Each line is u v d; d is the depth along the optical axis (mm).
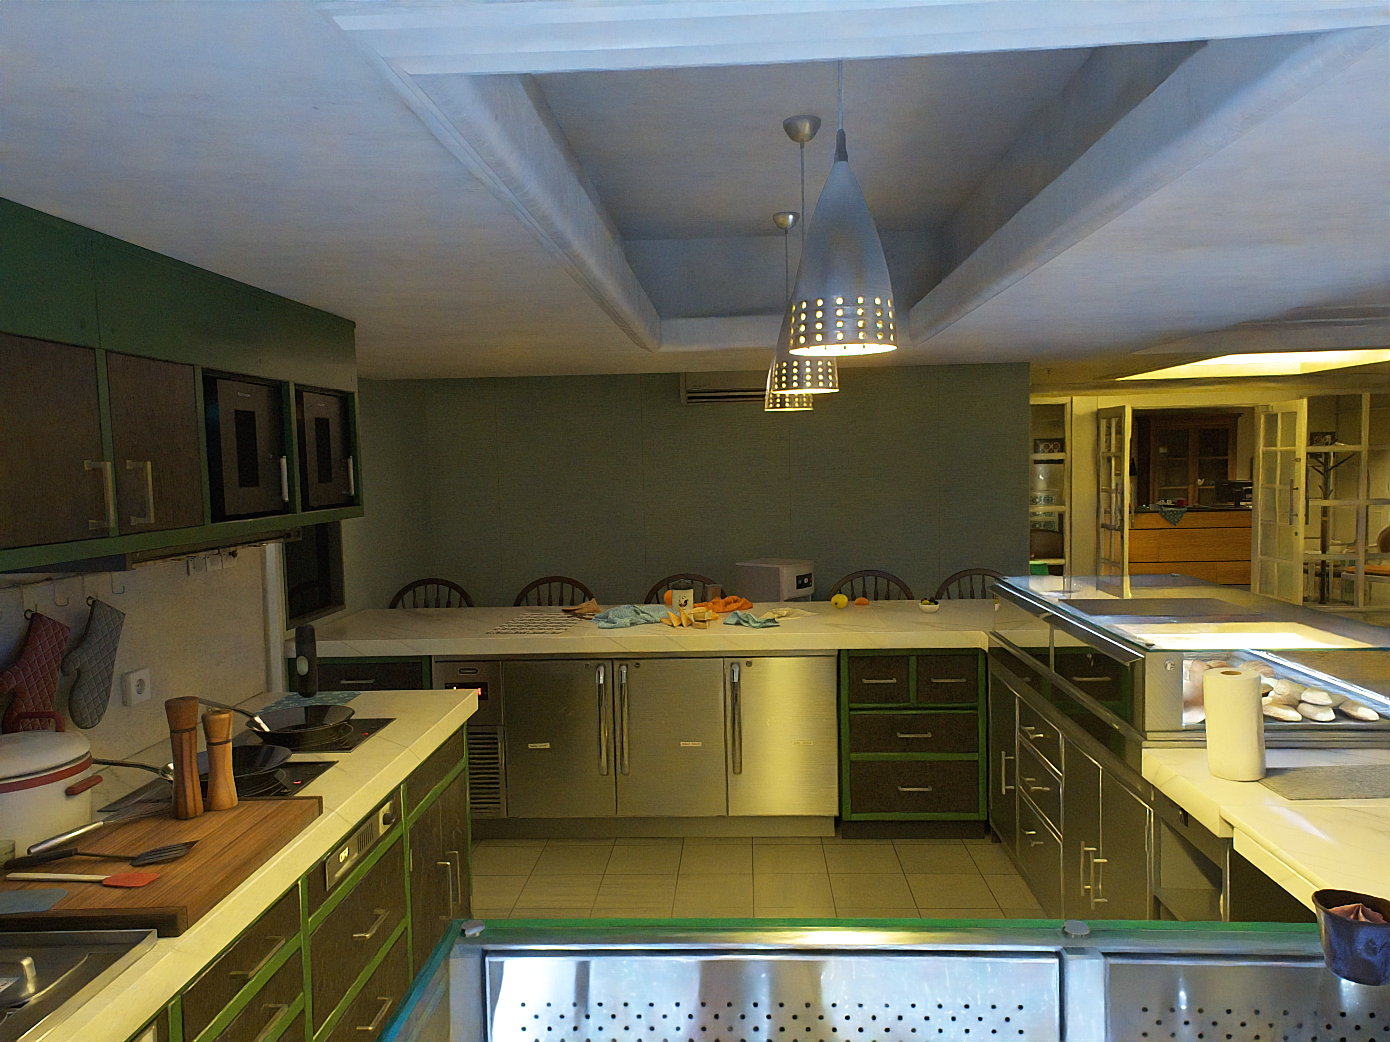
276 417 2750
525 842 4384
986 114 2647
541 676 4290
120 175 1603
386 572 5533
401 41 1057
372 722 2891
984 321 3574
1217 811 2099
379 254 2212
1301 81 1202
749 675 4249
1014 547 6177
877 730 4242
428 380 6262
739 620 4412
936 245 3979
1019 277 2444
